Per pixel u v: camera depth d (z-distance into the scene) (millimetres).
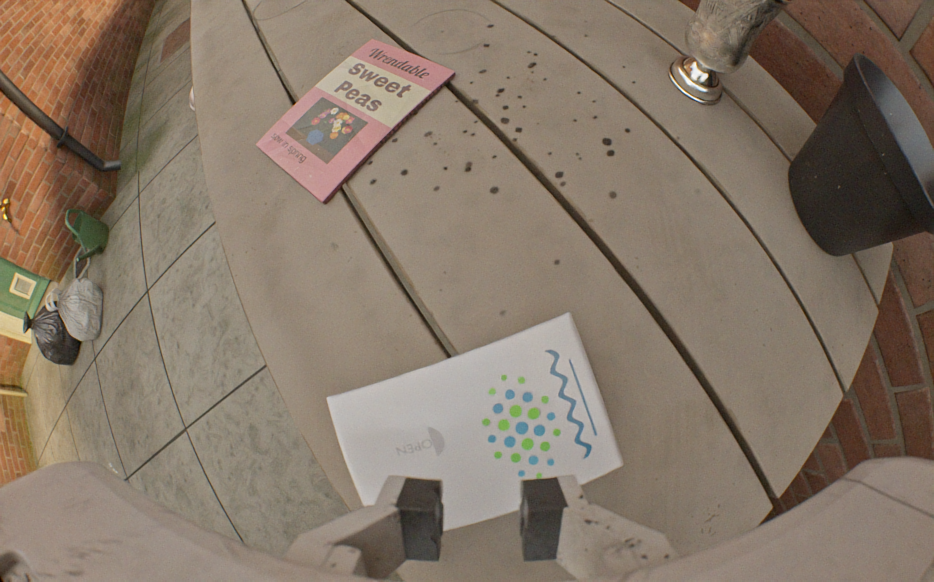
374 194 185
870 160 88
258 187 194
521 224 174
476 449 114
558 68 207
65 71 769
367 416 120
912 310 144
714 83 185
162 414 860
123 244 1104
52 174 756
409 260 172
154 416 857
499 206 178
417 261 172
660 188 176
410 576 124
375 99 202
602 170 181
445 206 180
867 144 87
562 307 160
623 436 140
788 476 118
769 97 198
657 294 159
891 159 71
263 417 856
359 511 62
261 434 840
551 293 163
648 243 167
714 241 164
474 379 122
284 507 768
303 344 162
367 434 117
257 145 200
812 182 143
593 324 157
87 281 934
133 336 959
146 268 1045
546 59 210
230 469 804
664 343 151
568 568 60
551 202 177
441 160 189
